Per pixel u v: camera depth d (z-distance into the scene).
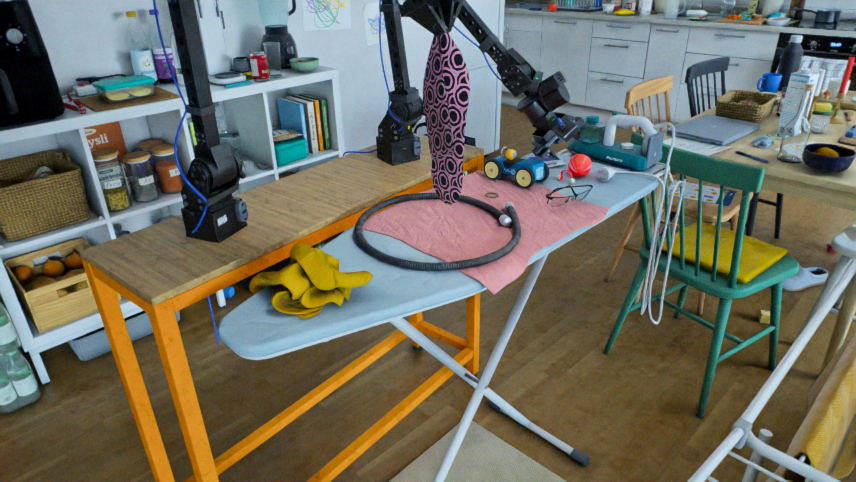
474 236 1.218
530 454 1.813
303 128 2.659
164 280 1.089
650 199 2.338
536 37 5.185
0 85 1.766
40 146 2.234
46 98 1.861
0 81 1.723
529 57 5.308
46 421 1.987
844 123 2.380
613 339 2.209
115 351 1.302
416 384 2.114
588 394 2.048
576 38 4.911
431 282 1.057
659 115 2.612
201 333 2.425
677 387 2.070
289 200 1.423
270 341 0.909
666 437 1.863
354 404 2.028
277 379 2.155
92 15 2.220
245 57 2.614
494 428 1.913
